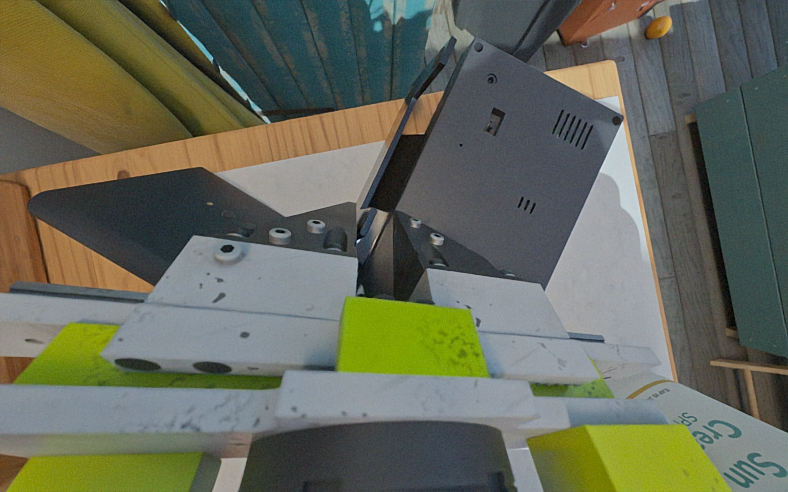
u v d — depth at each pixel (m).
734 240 0.961
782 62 1.062
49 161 0.205
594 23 0.944
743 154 0.893
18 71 0.125
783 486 0.094
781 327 0.887
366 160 0.171
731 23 1.055
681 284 1.052
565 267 0.176
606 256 0.176
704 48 1.051
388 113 0.173
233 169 0.168
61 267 0.166
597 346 0.087
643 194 1.045
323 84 0.685
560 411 0.057
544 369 0.062
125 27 0.155
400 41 0.550
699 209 1.053
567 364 0.065
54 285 0.061
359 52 0.584
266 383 0.053
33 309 0.052
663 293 1.049
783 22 1.062
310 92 0.714
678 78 1.048
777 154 0.819
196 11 0.449
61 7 0.127
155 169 0.168
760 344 0.948
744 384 1.061
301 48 0.559
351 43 0.557
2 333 0.053
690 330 1.053
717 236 1.055
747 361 1.061
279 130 0.170
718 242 1.056
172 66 0.185
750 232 0.915
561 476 0.055
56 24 0.120
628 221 0.177
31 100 0.142
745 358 1.061
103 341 0.051
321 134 0.171
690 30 1.049
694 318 1.054
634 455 0.051
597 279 0.176
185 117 0.207
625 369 0.092
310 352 0.051
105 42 0.147
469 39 1.021
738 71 1.056
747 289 0.953
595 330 0.176
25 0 0.111
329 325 0.056
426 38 0.547
